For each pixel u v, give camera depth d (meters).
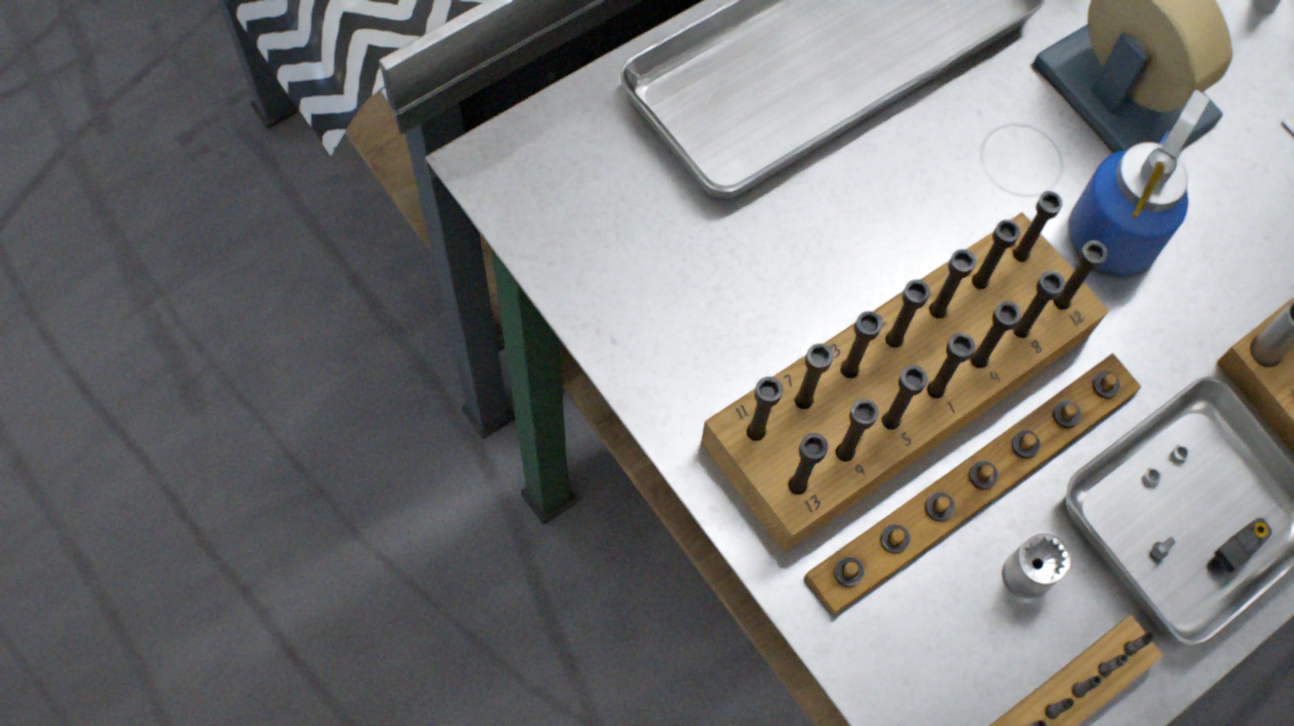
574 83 1.144
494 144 1.122
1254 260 1.105
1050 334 1.026
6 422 1.917
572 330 1.065
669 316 1.072
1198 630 0.984
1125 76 1.091
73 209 2.041
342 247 2.029
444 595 1.849
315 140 2.092
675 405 1.046
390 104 1.116
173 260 2.015
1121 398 1.044
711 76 1.146
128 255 2.016
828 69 1.152
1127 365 1.067
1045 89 1.157
